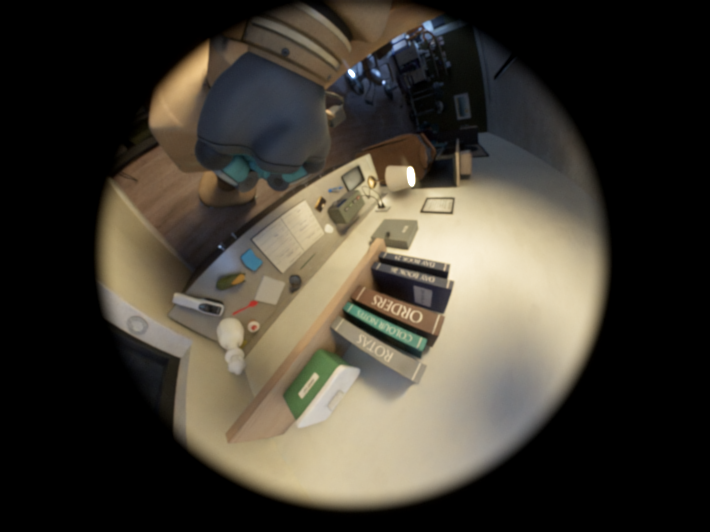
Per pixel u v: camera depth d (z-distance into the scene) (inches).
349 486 4.84
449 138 82.86
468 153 32.06
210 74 3.52
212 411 7.86
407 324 11.35
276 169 2.75
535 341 8.04
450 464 4.38
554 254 11.87
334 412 11.80
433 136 55.07
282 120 2.17
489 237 20.83
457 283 18.32
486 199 28.42
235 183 3.25
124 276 8.18
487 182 33.75
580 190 13.17
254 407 7.96
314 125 2.56
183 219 29.80
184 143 5.86
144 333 8.04
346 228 42.82
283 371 10.42
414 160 44.39
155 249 19.42
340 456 7.60
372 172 47.92
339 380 10.62
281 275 29.33
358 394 12.88
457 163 32.86
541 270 12.10
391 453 6.93
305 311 26.22
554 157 21.78
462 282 18.03
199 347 14.82
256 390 15.97
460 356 11.74
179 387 7.82
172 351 11.07
